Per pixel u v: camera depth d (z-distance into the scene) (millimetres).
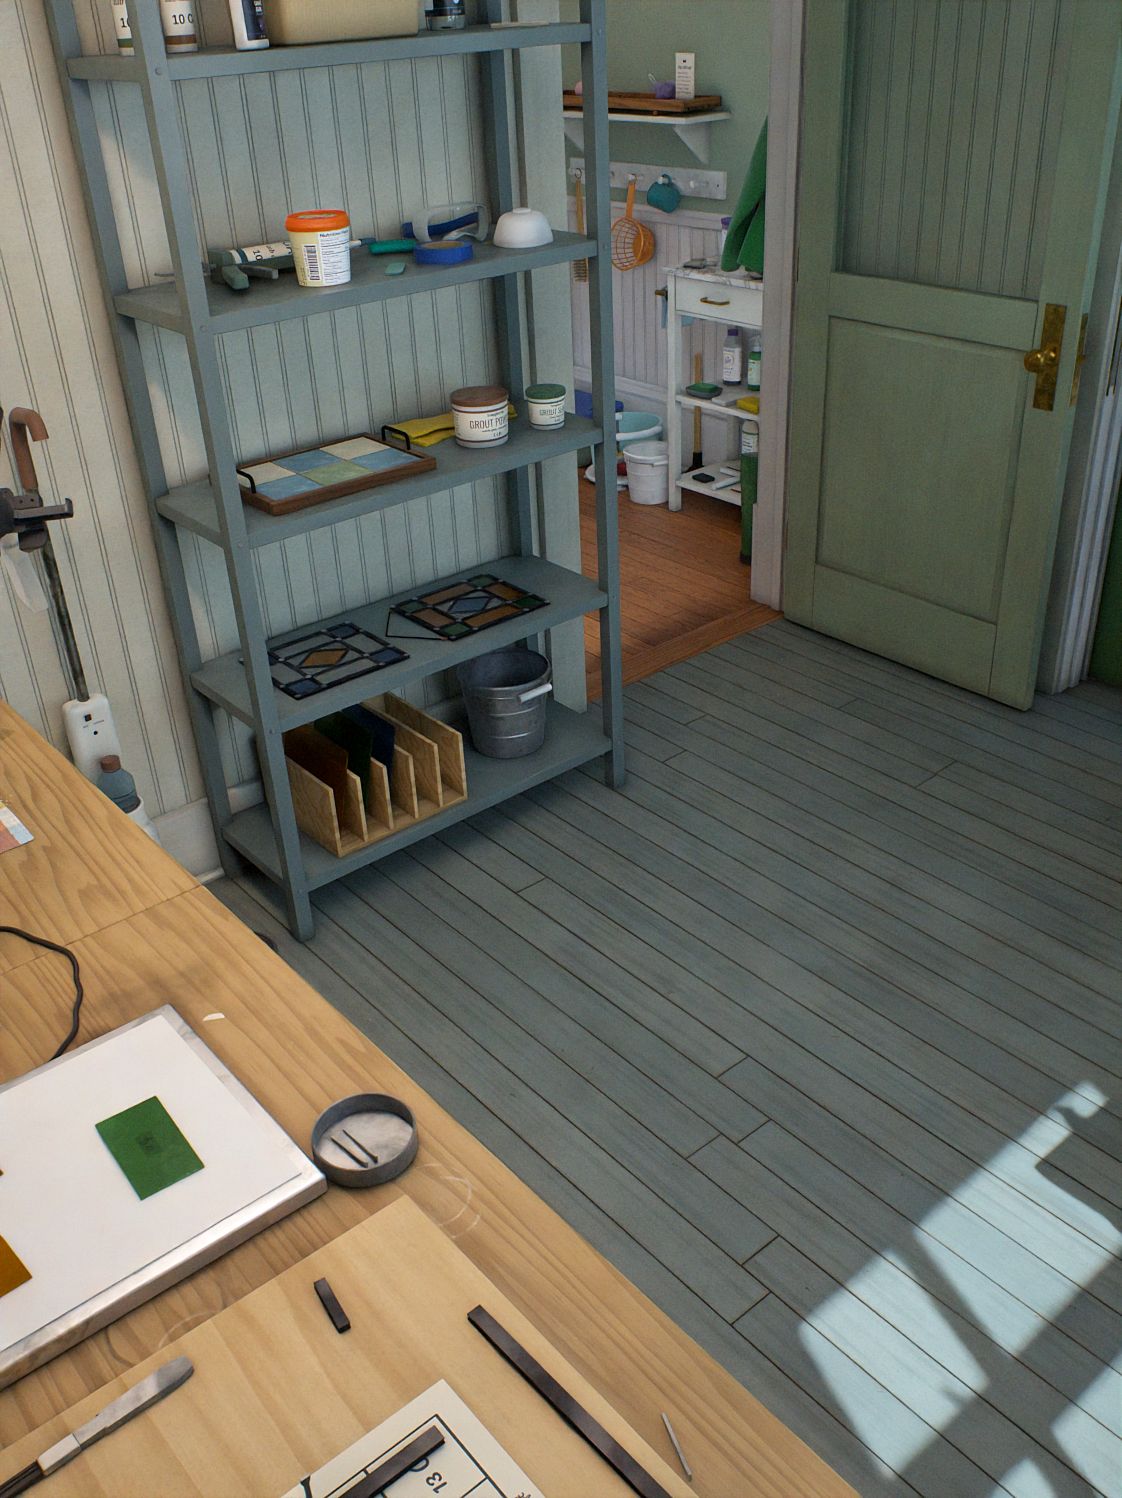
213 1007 1368
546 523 3343
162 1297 1068
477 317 3021
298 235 2369
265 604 2937
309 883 2814
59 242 2398
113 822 1682
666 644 4007
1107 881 2905
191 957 1440
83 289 2453
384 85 2682
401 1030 2603
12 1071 1301
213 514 2526
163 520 2650
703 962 2735
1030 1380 1907
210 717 2881
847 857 3028
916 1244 2116
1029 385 3201
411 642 2892
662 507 5027
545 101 2906
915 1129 2322
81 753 2665
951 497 3486
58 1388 1002
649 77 4734
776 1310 2025
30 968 1437
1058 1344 1954
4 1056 1319
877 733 3501
